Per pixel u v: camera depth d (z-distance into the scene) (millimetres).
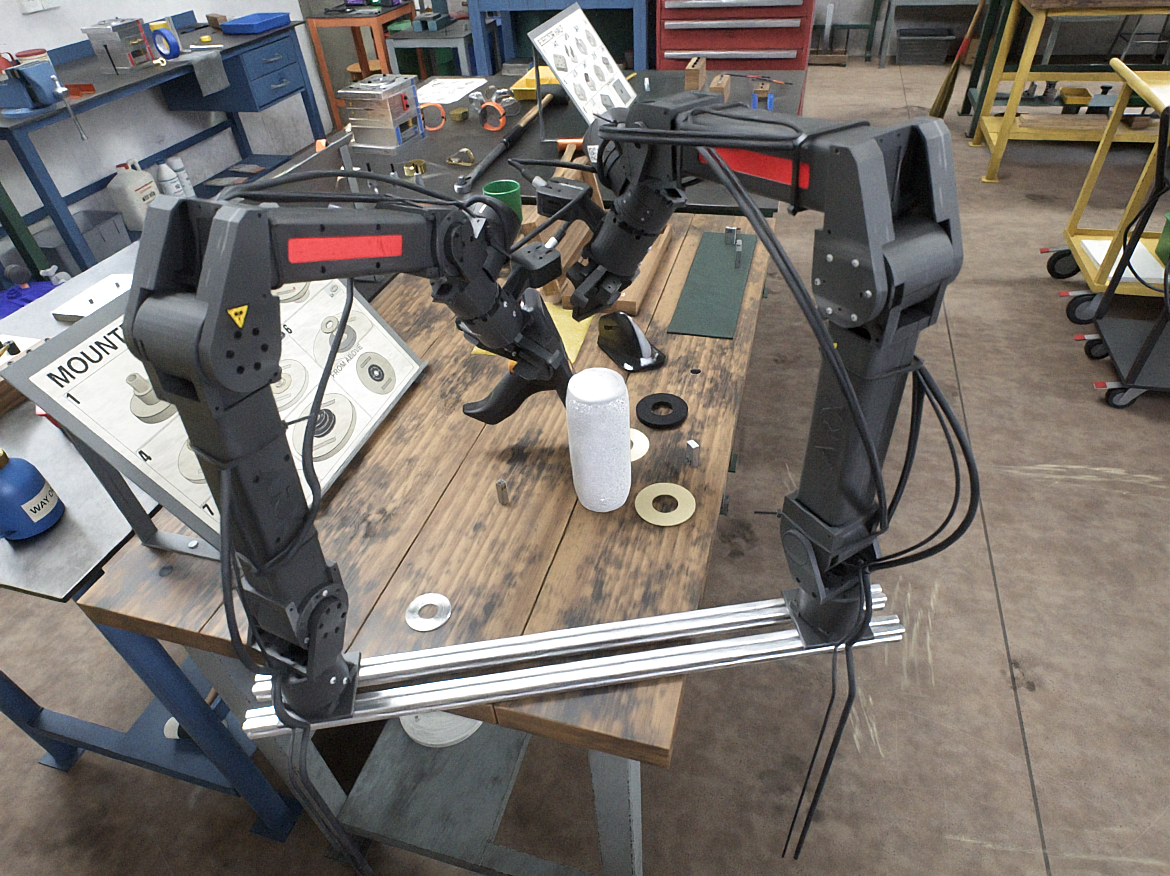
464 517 882
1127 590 1698
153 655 1029
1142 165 3665
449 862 1214
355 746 1522
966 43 4054
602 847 952
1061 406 2234
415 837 1217
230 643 767
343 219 532
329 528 883
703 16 3232
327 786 1212
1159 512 1877
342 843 1311
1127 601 1675
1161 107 2091
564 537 846
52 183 2605
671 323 1196
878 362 501
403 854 1350
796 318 2737
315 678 613
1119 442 2092
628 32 3799
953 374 2398
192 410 478
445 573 815
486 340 780
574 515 873
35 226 3193
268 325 473
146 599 814
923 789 1380
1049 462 2047
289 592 578
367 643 749
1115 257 2360
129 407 774
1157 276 2455
